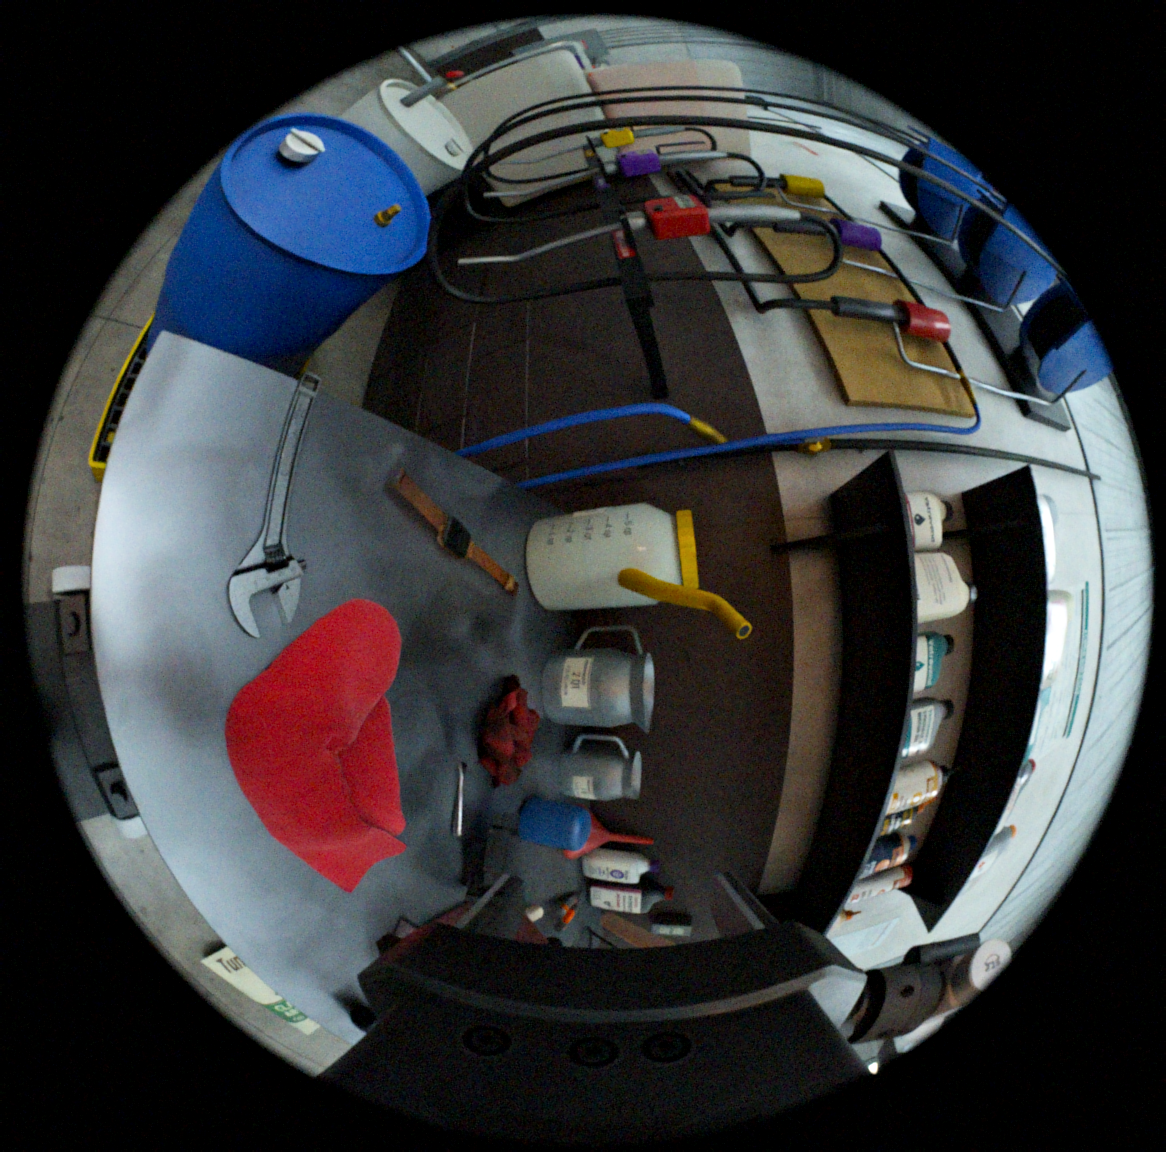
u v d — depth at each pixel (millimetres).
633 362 637
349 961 83
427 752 263
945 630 402
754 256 520
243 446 117
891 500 300
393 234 266
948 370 336
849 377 452
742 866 525
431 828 239
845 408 484
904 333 348
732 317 557
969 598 278
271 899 67
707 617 586
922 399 385
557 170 549
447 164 271
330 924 95
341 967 72
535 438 712
